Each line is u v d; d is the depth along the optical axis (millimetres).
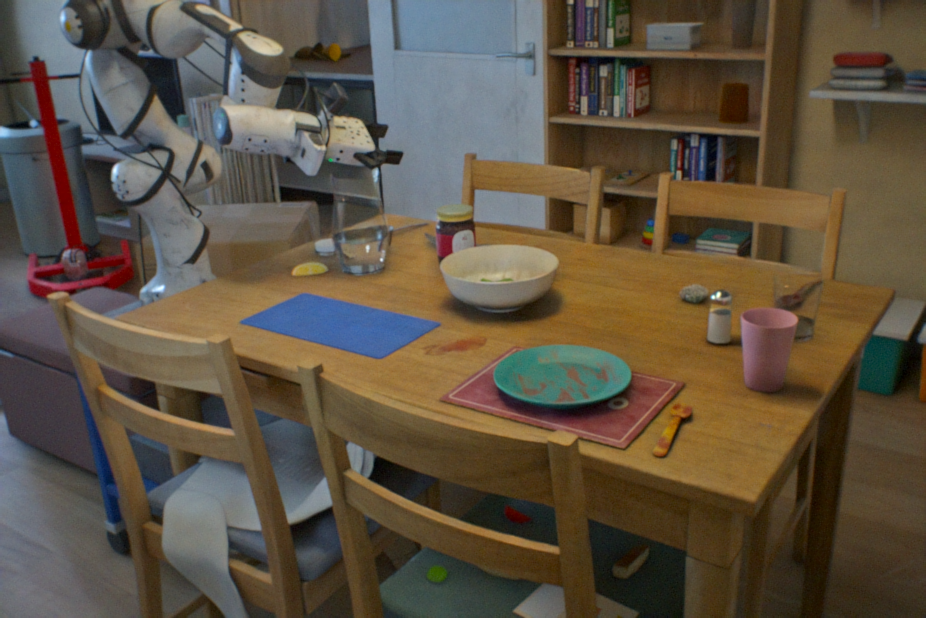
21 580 2168
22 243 4671
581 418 1233
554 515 1536
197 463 1798
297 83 4609
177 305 1727
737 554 1187
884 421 2704
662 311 1595
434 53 3640
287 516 1500
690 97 3217
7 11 5442
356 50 5495
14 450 2763
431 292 1735
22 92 5630
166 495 1648
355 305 1680
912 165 2911
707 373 1357
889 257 3043
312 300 1714
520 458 971
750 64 3063
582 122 3192
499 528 1506
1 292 4149
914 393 2861
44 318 2683
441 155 3788
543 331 1533
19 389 2650
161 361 1290
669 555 1422
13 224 5274
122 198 1849
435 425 1012
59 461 2689
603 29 3121
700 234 3364
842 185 3053
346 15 5643
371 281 1809
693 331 1506
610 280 1755
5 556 2260
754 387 1295
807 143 3073
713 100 3174
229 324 1624
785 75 2909
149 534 1613
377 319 1610
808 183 3114
